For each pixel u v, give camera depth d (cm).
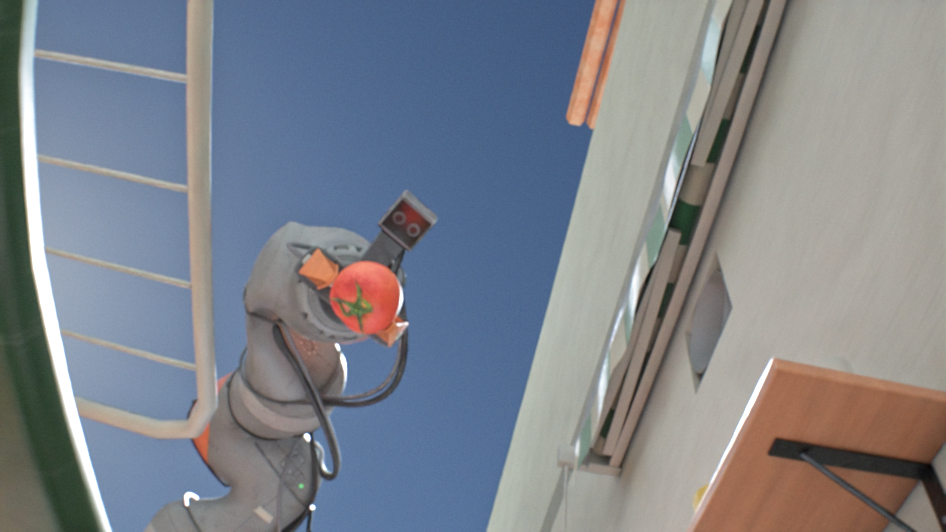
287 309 81.8
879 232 103.0
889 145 104.3
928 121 93.7
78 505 13.7
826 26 137.1
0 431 12.2
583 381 360.3
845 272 111.8
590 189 508.7
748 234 163.3
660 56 328.0
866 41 117.7
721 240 183.3
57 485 13.0
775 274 142.1
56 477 12.9
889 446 76.9
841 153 121.4
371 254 73.6
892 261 97.5
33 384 11.7
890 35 108.8
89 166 42.3
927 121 93.9
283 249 80.7
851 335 105.5
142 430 51.8
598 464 237.0
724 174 184.1
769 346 137.4
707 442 160.5
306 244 76.7
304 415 93.9
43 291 11.4
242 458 105.2
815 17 143.8
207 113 39.2
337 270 62.9
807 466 79.5
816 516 83.3
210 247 43.7
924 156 93.4
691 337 193.1
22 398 11.7
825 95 132.6
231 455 105.0
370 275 58.7
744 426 78.3
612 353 212.0
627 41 463.1
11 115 9.7
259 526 105.3
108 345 49.1
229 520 104.2
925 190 91.8
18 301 10.9
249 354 91.0
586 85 765.9
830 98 130.0
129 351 49.1
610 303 331.0
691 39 266.4
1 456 12.6
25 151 10.2
